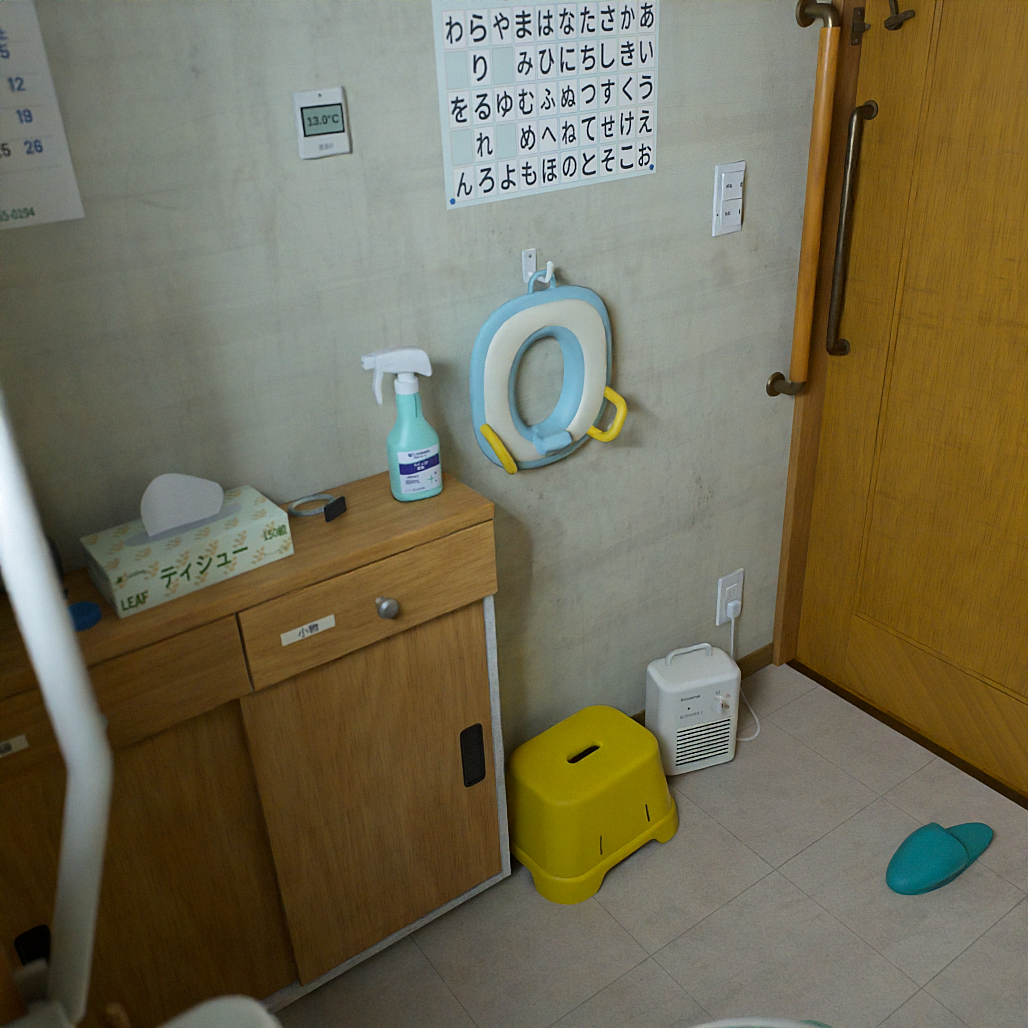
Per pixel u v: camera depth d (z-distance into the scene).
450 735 1.548
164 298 1.238
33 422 1.202
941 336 1.797
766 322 1.909
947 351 1.796
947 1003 1.558
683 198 1.673
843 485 2.082
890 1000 1.567
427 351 1.489
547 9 1.398
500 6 1.355
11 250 1.122
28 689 1.107
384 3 1.264
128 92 1.132
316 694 1.366
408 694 1.465
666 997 1.589
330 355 1.399
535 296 1.516
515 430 1.589
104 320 1.207
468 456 1.606
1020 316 1.665
